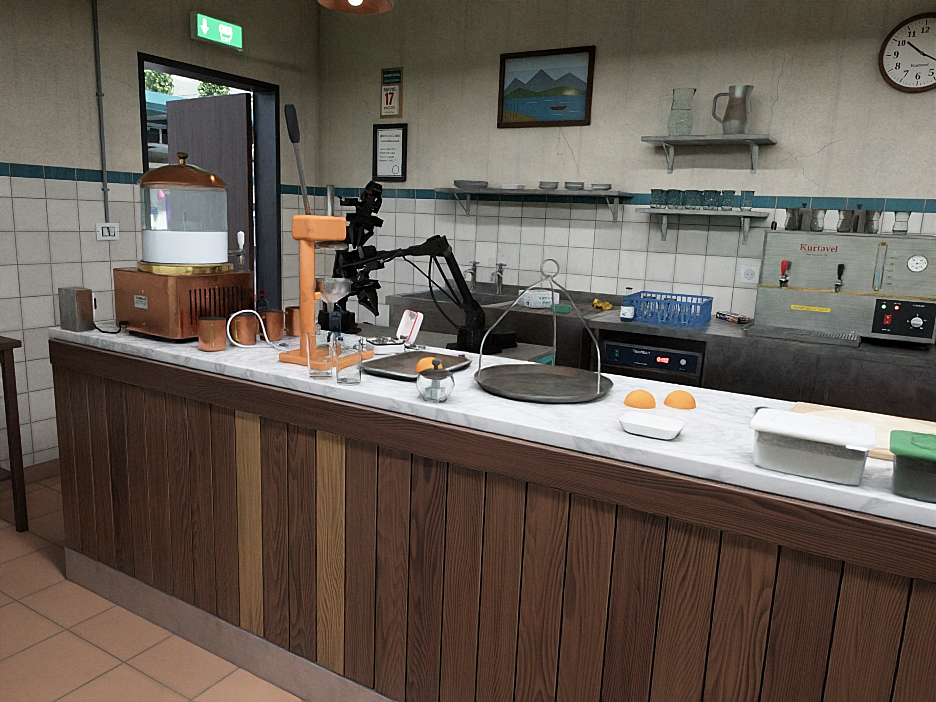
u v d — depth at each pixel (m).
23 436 3.332
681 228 3.609
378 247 4.624
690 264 3.612
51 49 3.209
